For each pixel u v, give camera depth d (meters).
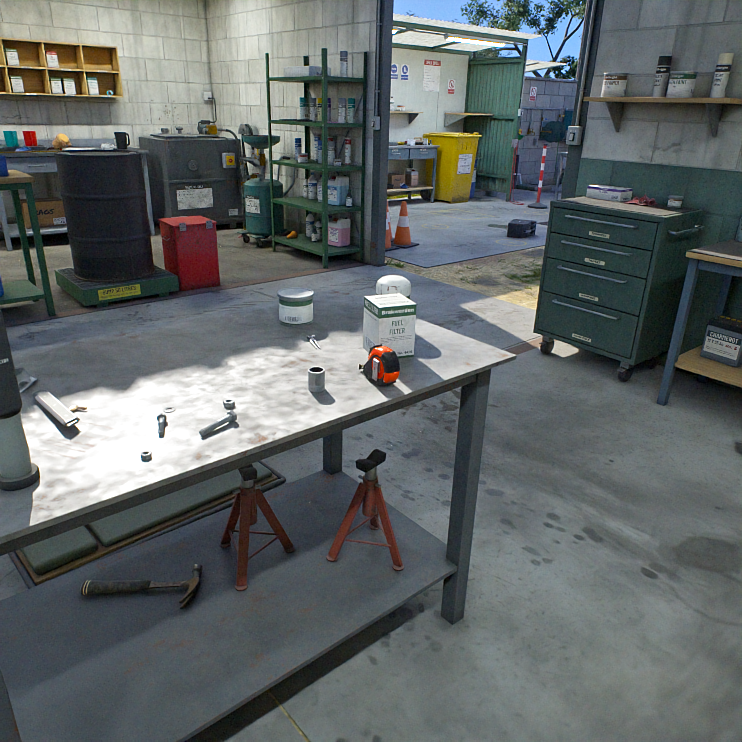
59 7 6.153
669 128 3.350
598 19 3.502
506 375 3.506
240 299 4.728
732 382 2.913
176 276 4.746
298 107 6.160
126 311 4.391
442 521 2.253
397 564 1.703
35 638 1.454
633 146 3.521
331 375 1.354
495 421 2.986
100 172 4.239
